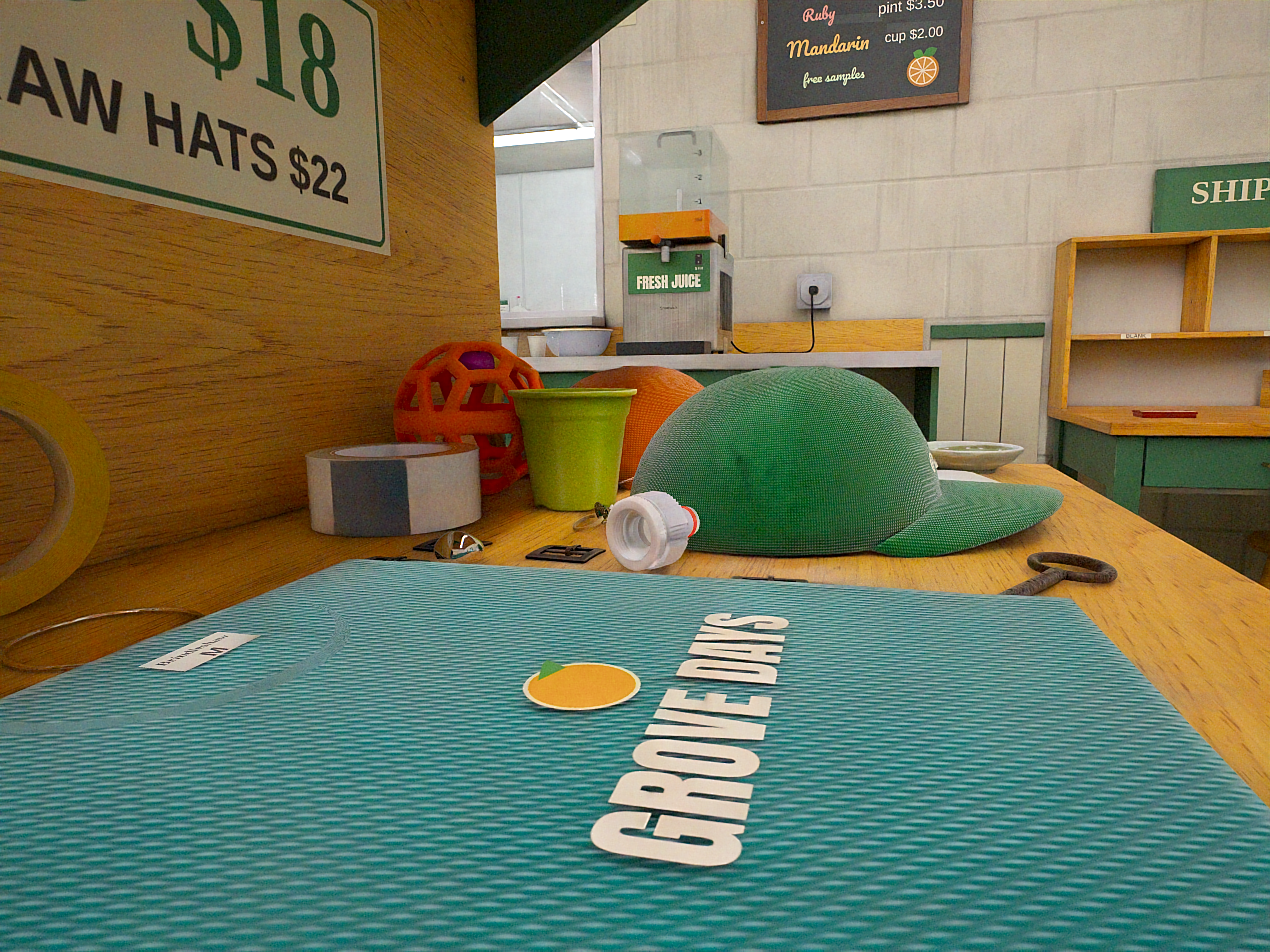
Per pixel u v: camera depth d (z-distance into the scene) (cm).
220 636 24.9
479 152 85.7
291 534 50.8
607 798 15.8
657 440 48.4
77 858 13.9
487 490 64.4
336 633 25.3
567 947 11.7
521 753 17.6
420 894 12.9
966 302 236.0
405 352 72.7
